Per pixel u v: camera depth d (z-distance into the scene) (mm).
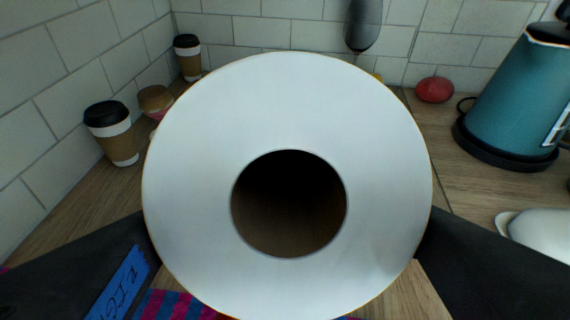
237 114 89
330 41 724
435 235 98
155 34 667
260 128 90
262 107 89
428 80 680
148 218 97
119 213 431
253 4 690
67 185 460
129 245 90
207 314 323
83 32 461
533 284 65
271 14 700
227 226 98
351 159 94
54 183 436
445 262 92
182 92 719
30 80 383
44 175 418
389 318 328
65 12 425
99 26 494
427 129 620
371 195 97
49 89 412
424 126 628
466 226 95
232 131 90
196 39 702
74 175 472
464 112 677
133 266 91
